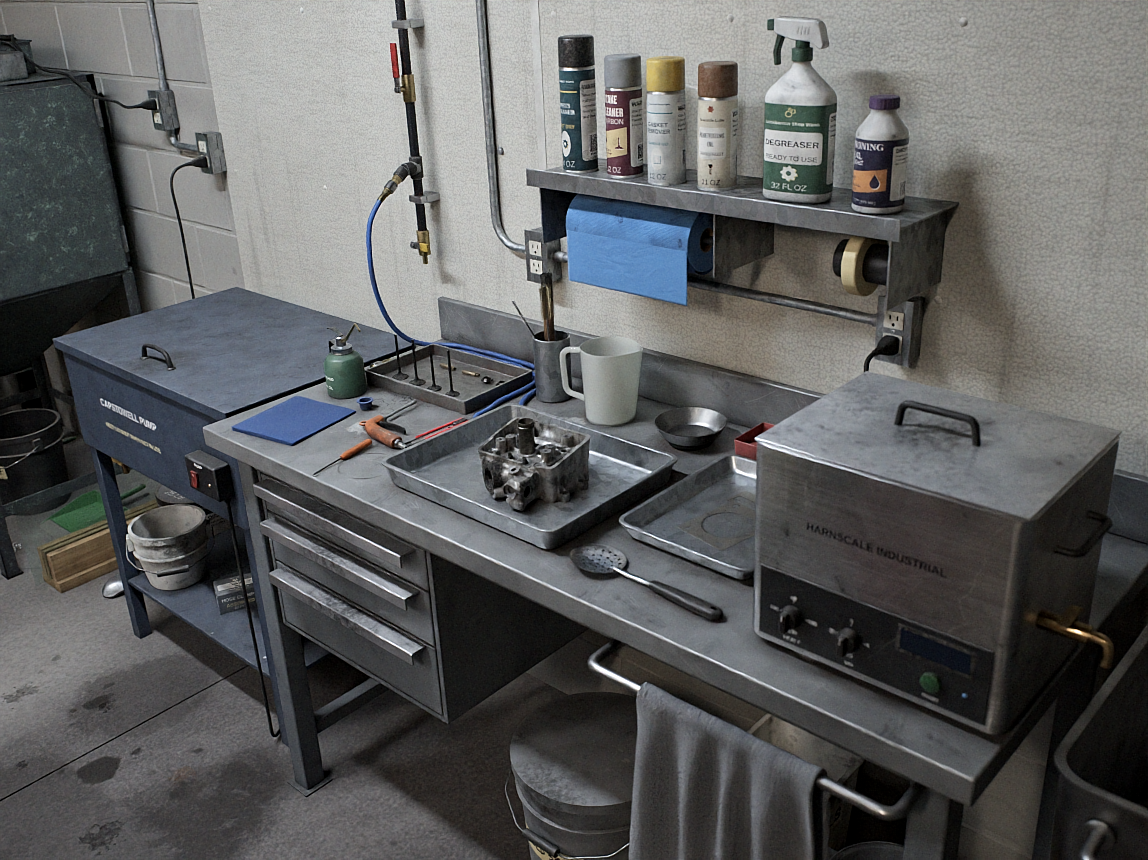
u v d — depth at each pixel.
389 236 2.702
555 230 2.117
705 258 1.932
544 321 2.227
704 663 1.454
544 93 2.216
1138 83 1.496
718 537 1.720
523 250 2.373
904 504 1.245
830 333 1.949
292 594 2.219
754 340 2.065
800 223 1.695
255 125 2.934
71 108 3.263
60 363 4.387
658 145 1.893
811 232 1.909
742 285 2.043
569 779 2.012
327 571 2.162
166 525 3.098
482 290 2.536
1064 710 1.757
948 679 1.278
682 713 1.439
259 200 3.038
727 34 1.894
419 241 2.542
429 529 1.794
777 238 1.959
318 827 2.446
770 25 1.702
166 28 3.079
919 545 1.249
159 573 2.932
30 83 3.173
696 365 2.133
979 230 1.709
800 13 1.792
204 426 2.411
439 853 2.361
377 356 2.580
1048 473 1.242
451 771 2.591
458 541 1.755
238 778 2.601
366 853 2.371
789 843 1.374
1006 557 1.181
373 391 2.350
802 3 1.784
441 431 2.114
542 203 2.073
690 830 1.474
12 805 2.552
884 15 1.700
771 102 1.723
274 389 2.419
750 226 1.899
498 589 2.056
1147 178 1.526
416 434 2.138
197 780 2.601
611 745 2.090
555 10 2.129
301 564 2.225
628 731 2.125
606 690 2.711
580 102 1.992
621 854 2.026
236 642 2.771
